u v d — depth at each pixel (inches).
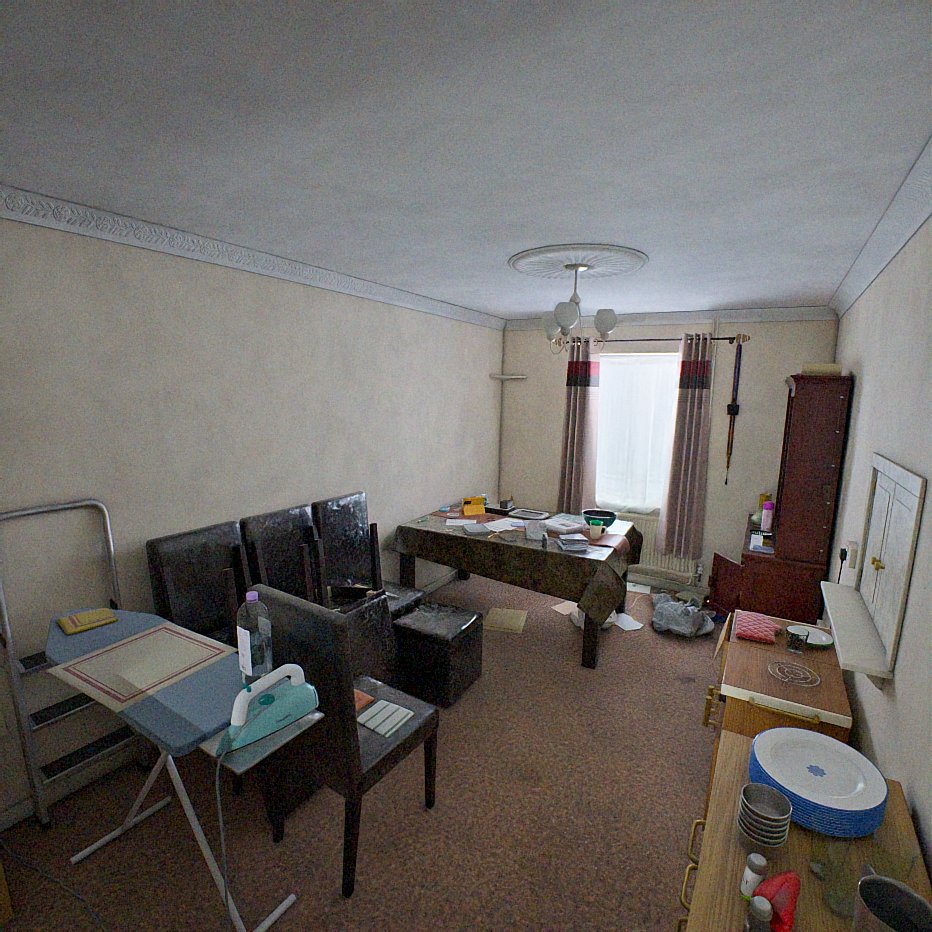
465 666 113.98
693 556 166.96
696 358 162.03
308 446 121.45
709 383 160.25
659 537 174.24
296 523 113.33
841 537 102.85
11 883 65.84
